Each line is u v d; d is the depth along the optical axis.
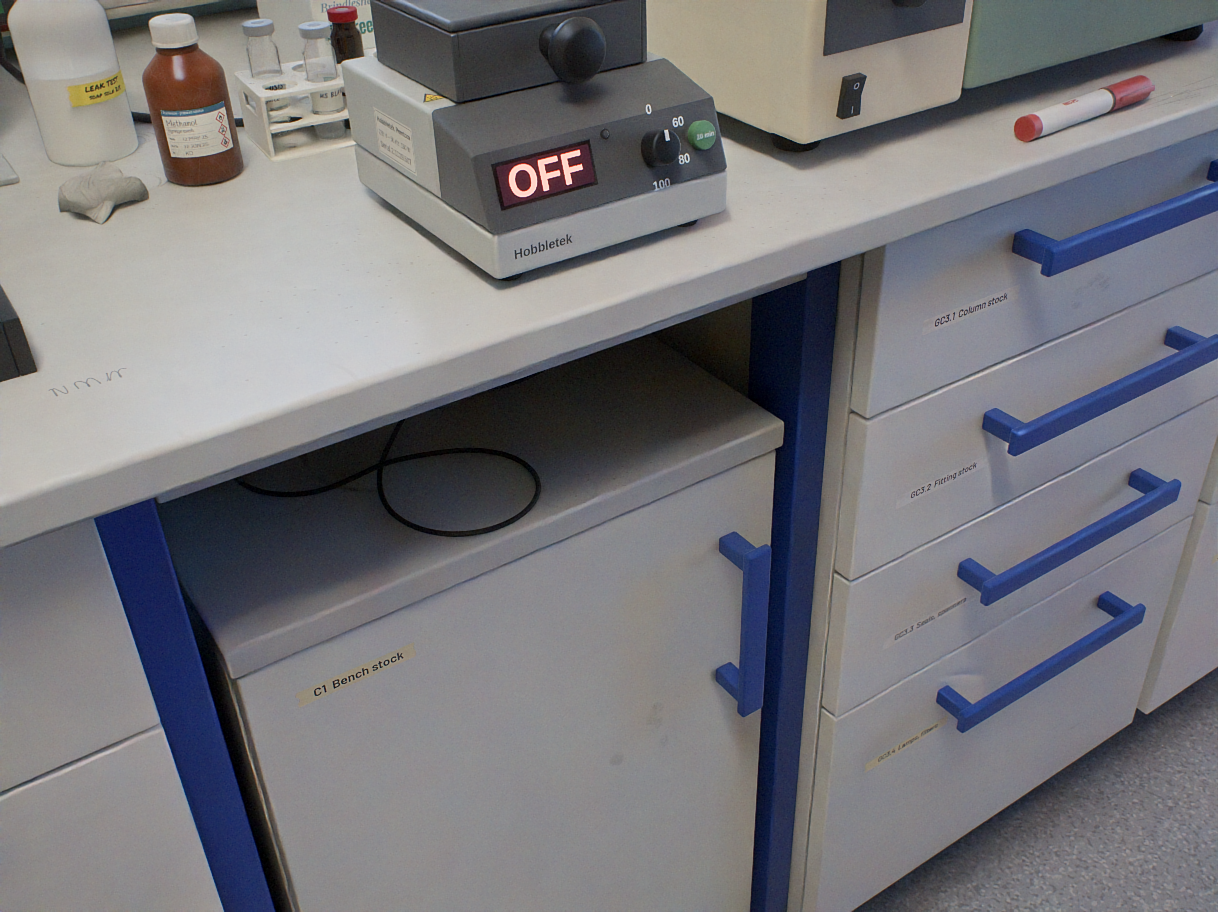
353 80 0.712
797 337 0.842
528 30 0.647
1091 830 1.433
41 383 0.579
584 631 0.852
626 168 0.659
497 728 0.847
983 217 0.829
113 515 0.602
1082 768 1.511
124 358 0.597
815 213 0.723
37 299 0.655
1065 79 0.924
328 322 0.623
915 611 1.019
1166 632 1.362
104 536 0.605
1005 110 0.869
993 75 0.829
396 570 0.738
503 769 0.871
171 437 0.535
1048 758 1.325
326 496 0.805
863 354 0.839
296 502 0.800
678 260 0.674
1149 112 0.856
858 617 0.973
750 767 1.061
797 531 0.933
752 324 0.882
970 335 0.883
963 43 0.798
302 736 0.747
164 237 0.721
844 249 0.719
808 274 0.810
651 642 0.901
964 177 0.764
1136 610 1.183
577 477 0.815
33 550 0.549
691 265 0.668
